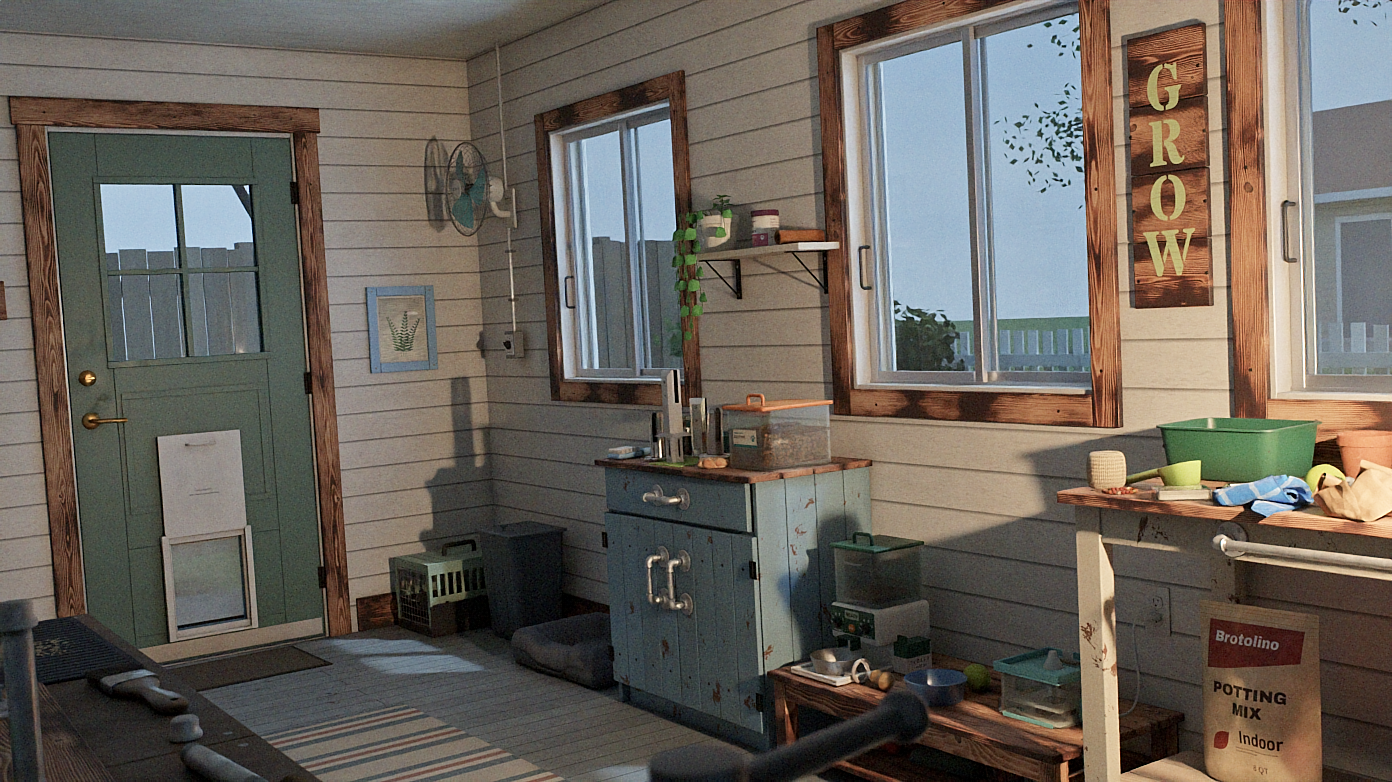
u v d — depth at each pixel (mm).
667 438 4218
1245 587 3030
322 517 5669
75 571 5139
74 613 5140
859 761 3608
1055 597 3520
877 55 3972
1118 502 2666
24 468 5050
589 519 5446
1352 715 2885
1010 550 3633
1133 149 3196
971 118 3696
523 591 5378
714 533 3971
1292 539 2409
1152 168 3158
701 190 4644
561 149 5483
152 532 5312
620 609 4440
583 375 5492
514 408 5896
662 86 4750
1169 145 3115
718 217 4358
